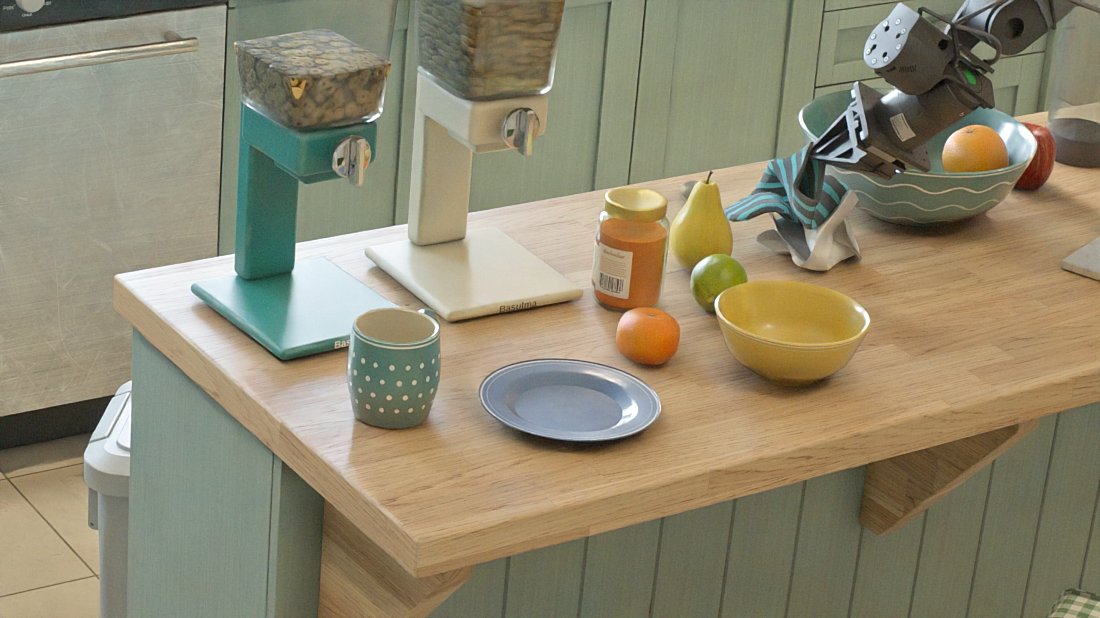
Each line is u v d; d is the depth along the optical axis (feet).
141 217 13.758
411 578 7.918
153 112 13.574
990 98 8.864
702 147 15.599
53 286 13.638
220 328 8.655
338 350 8.549
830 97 10.114
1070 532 10.308
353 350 8.022
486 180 14.880
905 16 8.718
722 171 10.180
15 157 13.264
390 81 14.319
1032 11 8.768
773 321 8.716
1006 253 9.574
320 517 8.355
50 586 12.895
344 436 8.000
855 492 9.570
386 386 7.970
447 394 8.297
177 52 13.297
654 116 15.296
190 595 8.928
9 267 13.468
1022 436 8.907
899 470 9.391
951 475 9.147
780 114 15.793
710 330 8.833
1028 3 8.751
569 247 9.421
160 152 13.678
